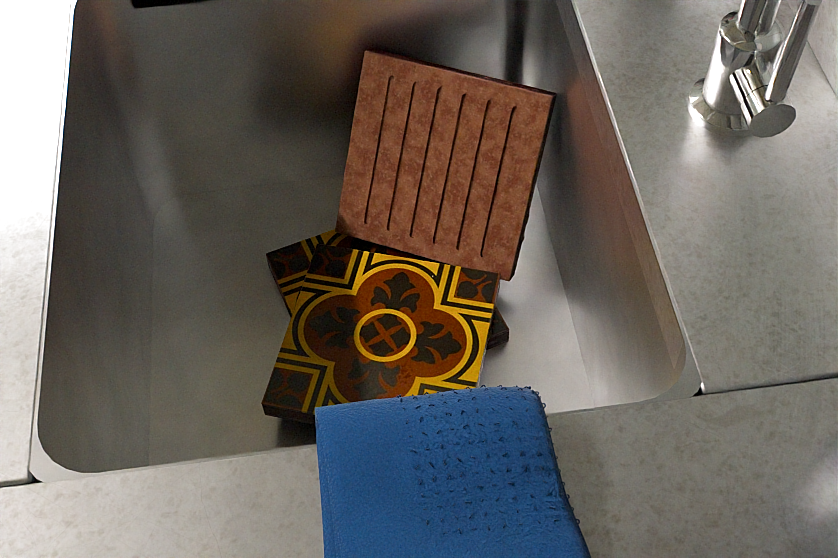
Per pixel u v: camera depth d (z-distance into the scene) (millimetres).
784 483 510
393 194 853
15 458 530
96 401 663
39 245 609
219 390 826
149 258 890
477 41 846
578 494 510
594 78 684
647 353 637
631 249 645
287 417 785
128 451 731
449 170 833
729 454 520
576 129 754
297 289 858
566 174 808
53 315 594
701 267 587
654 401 539
